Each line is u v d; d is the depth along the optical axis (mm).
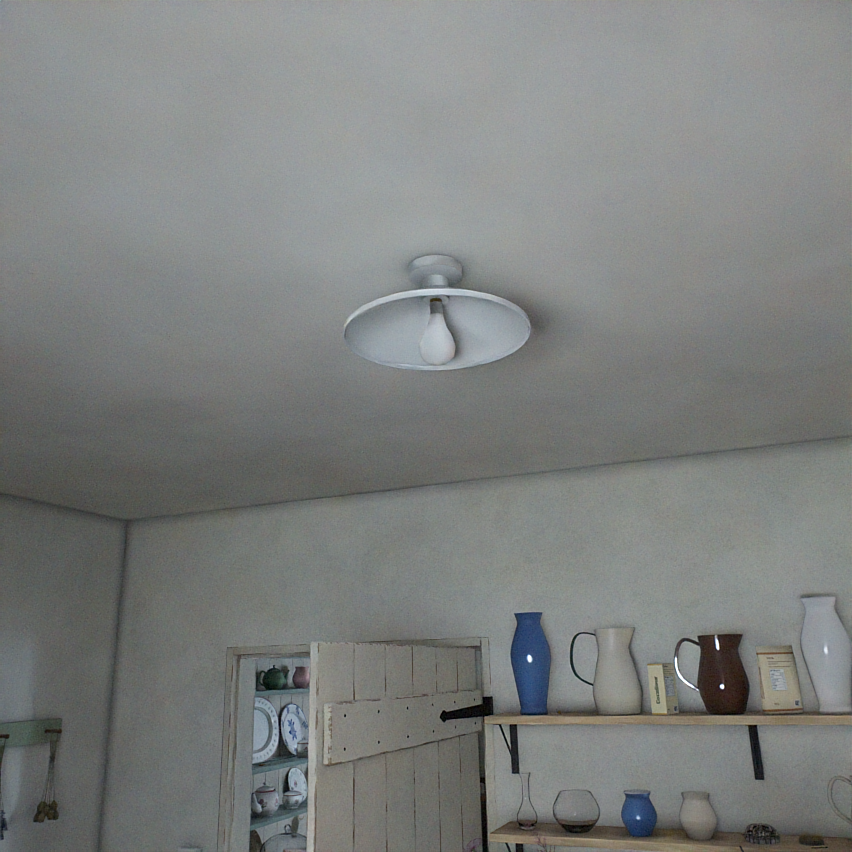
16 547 2916
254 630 3058
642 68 903
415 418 2141
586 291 1438
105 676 3221
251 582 3120
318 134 1000
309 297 1434
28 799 2822
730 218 1213
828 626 2178
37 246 1242
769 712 2168
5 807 2736
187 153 1030
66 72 887
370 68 893
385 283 1389
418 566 2864
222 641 3100
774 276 1400
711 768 2337
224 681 3049
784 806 2242
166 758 3059
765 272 1385
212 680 3071
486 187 1119
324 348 1662
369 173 1081
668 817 2346
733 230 1247
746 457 2528
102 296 1411
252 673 3164
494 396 1983
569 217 1199
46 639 2983
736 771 2310
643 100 954
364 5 808
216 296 1421
